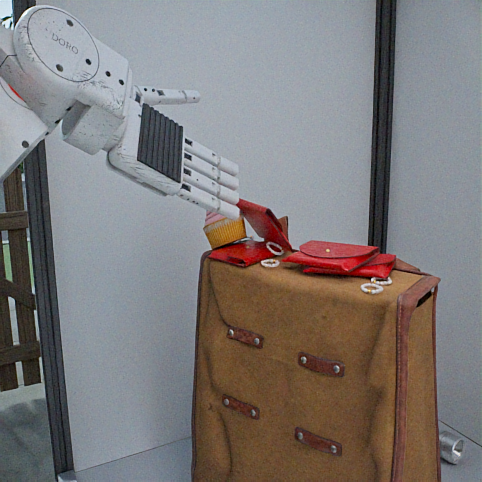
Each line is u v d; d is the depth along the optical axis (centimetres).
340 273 59.0
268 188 94.4
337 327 55.1
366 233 108.2
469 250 89.1
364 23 98.7
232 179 62.5
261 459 63.1
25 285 241.0
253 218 70.1
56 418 79.1
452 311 93.7
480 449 89.3
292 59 92.2
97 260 81.1
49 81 42.3
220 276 65.9
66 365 81.5
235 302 64.4
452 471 83.9
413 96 97.0
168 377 90.9
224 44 85.3
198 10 82.1
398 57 99.3
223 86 86.5
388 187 105.0
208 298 68.4
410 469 54.3
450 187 91.4
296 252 64.0
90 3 73.9
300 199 98.3
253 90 89.4
